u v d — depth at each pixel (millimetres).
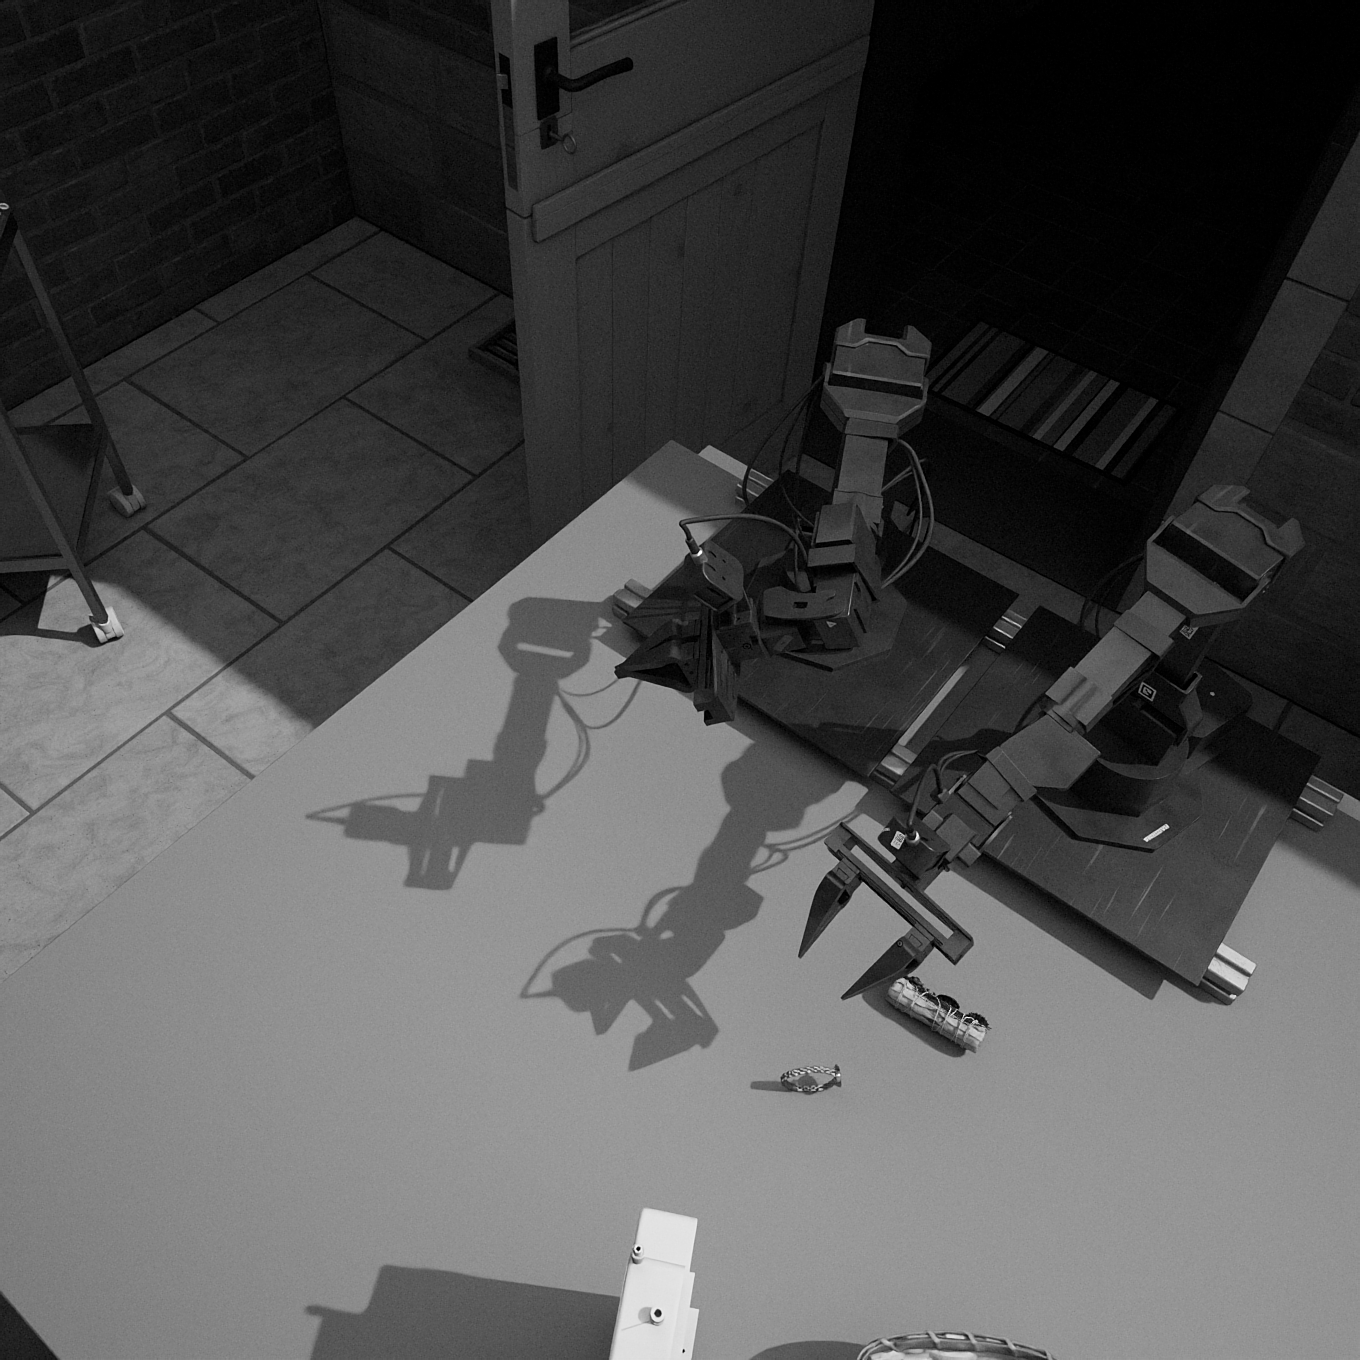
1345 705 2550
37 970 1273
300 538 2773
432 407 3079
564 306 2024
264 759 2399
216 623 2607
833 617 1018
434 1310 1096
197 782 2359
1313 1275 1153
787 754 1491
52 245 2865
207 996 1265
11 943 2138
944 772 1430
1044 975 1328
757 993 1296
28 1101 1191
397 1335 1083
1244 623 2575
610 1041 1256
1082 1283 1138
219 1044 1235
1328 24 4712
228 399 3053
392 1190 1157
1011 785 1055
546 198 1851
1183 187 3919
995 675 1526
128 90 2824
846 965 1322
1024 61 4405
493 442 3011
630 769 1465
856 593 1038
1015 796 1058
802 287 2582
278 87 3150
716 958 1318
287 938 1309
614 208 1982
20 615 2593
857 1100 1232
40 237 2831
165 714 2456
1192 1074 1268
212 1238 1124
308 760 1450
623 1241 1140
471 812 1416
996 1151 1209
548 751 1475
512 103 1709
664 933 1333
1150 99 4275
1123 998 1316
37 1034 1232
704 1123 1210
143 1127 1181
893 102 2574
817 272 2594
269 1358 1067
